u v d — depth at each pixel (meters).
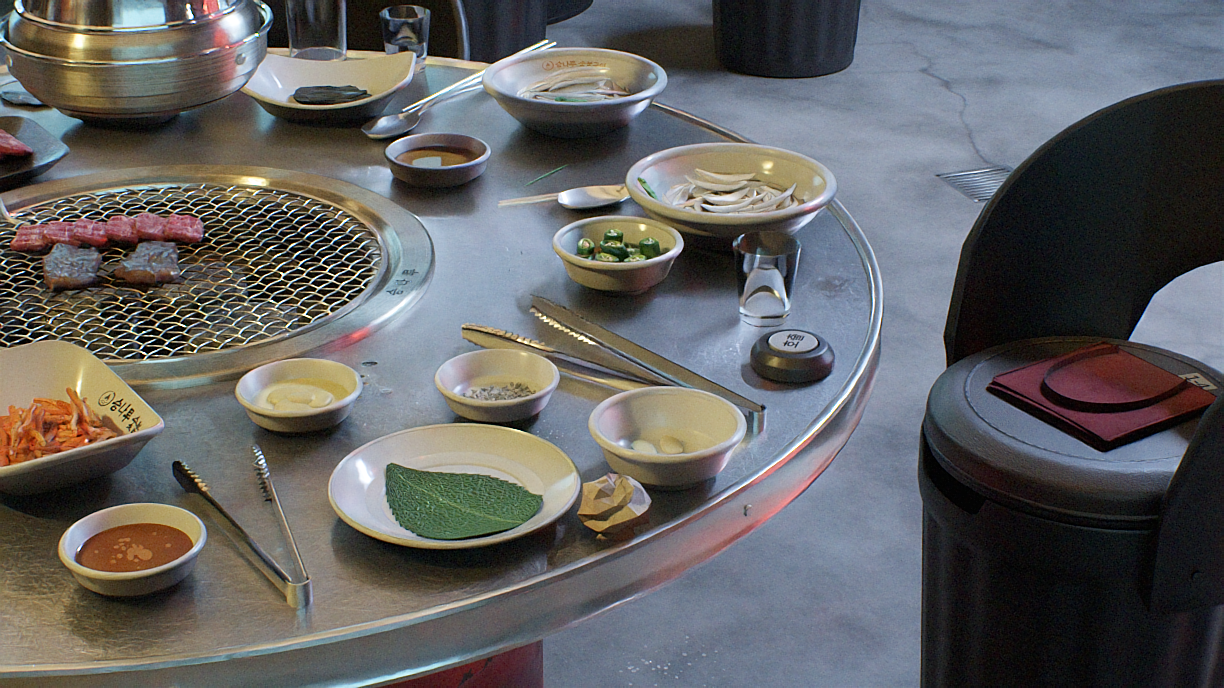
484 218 1.703
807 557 2.576
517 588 1.185
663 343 1.489
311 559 1.222
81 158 1.827
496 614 1.186
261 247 1.638
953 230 3.536
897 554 2.583
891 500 2.704
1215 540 1.872
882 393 2.982
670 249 1.583
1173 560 1.871
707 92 4.192
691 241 1.633
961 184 3.739
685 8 4.728
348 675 1.156
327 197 1.737
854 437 2.861
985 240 2.138
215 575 1.206
